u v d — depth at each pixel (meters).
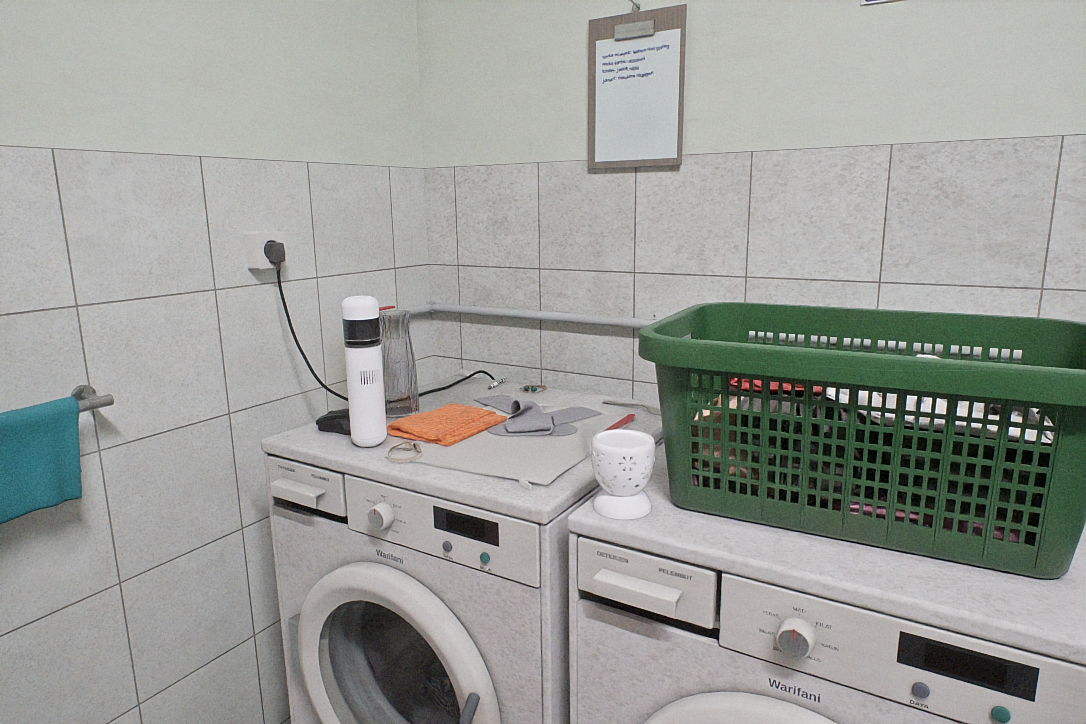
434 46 1.741
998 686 0.691
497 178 1.717
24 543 1.120
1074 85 1.116
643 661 0.912
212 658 1.435
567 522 1.001
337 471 1.173
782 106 1.348
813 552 0.820
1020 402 0.704
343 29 1.561
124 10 1.169
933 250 1.261
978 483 0.747
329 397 1.632
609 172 1.560
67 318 1.141
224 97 1.336
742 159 1.405
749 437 0.855
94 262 1.168
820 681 0.791
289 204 1.485
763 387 0.826
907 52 1.225
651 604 0.855
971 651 0.699
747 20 1.351
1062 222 1.157
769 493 0.889
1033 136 1.156
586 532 0.916
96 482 1.205
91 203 1.155
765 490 0.868
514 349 1.787
